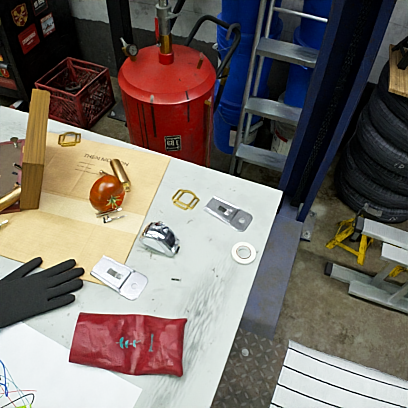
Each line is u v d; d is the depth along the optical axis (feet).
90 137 2.871
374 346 4.853
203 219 2.414
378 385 3.995
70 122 7.301
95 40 7.842
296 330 4.986
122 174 2.515
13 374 1.787
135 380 1.807
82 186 2.546
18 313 1.935
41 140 2.129
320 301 5.249
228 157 6.981
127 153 2.753
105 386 1.781
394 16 5.147
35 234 2.298
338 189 6.368
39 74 7.072
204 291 2.104
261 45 4.672
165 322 1.885
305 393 3.972
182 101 4.134
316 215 6.184
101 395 1.754
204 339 1.940
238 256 2.217
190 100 4.162
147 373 1.791
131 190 2.534
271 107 5.232
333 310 5.169
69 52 7.708
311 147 4.894
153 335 1.859
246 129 5.780
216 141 7.014
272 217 2.437
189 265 2.204
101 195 2.248
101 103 7.423
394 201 5.608
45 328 1.951
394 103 4.631
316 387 4.011
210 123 4.862
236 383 4.036
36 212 2.402
